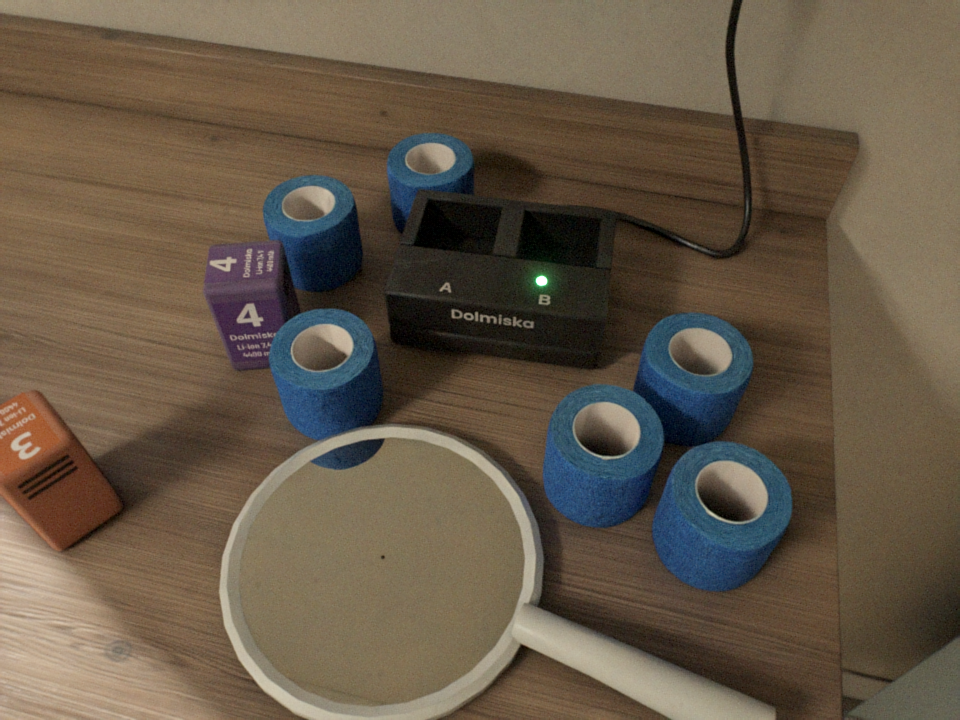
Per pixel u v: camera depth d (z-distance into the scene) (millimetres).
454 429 446
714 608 383
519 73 545
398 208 524
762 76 505
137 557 399
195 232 545
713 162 538
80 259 529
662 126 527
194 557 399
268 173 584
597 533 407
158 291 511
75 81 621
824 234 544
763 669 365
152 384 465
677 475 370
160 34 592
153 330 491
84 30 593
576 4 498
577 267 454
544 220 490
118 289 512
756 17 478
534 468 430
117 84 613
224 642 373
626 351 480
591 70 530
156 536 406
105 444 440
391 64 564
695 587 389
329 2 538
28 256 531
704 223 550
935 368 661
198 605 384
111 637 374
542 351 459
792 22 475
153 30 591
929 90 486
